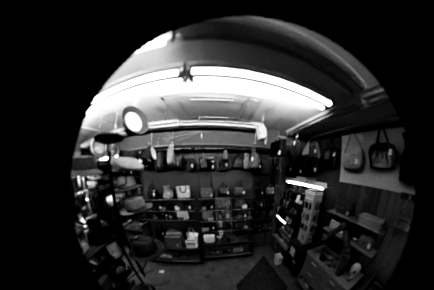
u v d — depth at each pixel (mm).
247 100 861
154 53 243
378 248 641
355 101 512
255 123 1420
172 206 1998
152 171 1908
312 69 412
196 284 1533
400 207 465
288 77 528
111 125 790
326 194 1556
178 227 2251
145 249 578
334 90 533
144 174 1874
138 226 1944
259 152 2280
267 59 410
